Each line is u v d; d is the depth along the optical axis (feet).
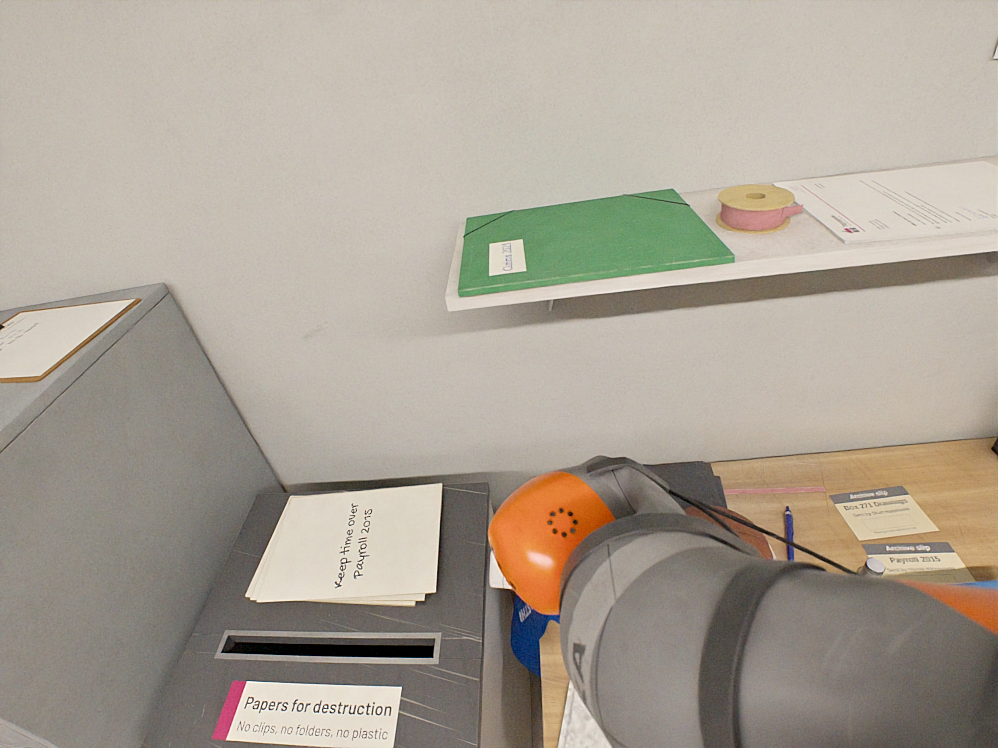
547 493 1.446
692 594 0.777
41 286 3.024
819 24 1.951
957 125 2.122
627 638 0.807
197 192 2.594
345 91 2.256
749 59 2.053
